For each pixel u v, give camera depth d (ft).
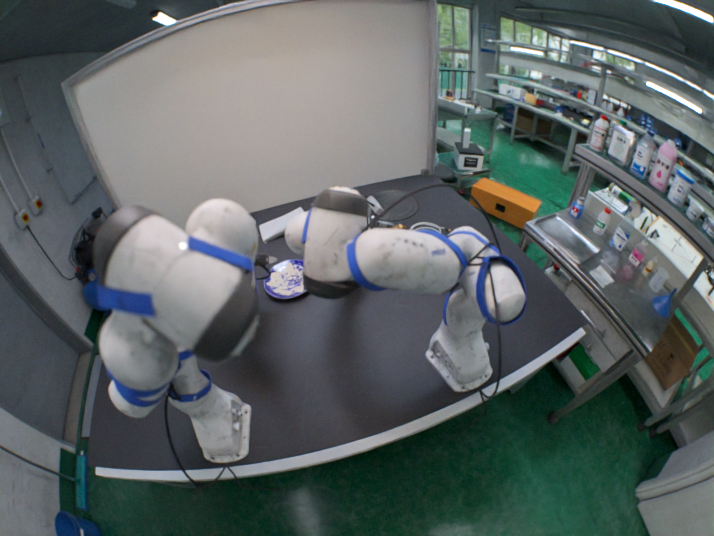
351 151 4.652
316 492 3.275
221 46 2.882
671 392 2.260
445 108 10.151
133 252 0.704
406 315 2.902
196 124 3.535
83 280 5.428
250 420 2.166
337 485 3.350
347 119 4.235
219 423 1.860
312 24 3.032
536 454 3.114
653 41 5.307
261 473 1.807
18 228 3.323
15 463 1.319
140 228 0.744
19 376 2.746
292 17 2.884
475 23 13.642
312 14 2.920
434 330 2.718
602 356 2.458
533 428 3.473
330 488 3.318
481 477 3.097
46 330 4.187
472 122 16.475
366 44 3.429
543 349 2.319
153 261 0.726
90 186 6.704
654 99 4.855
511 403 3.924
